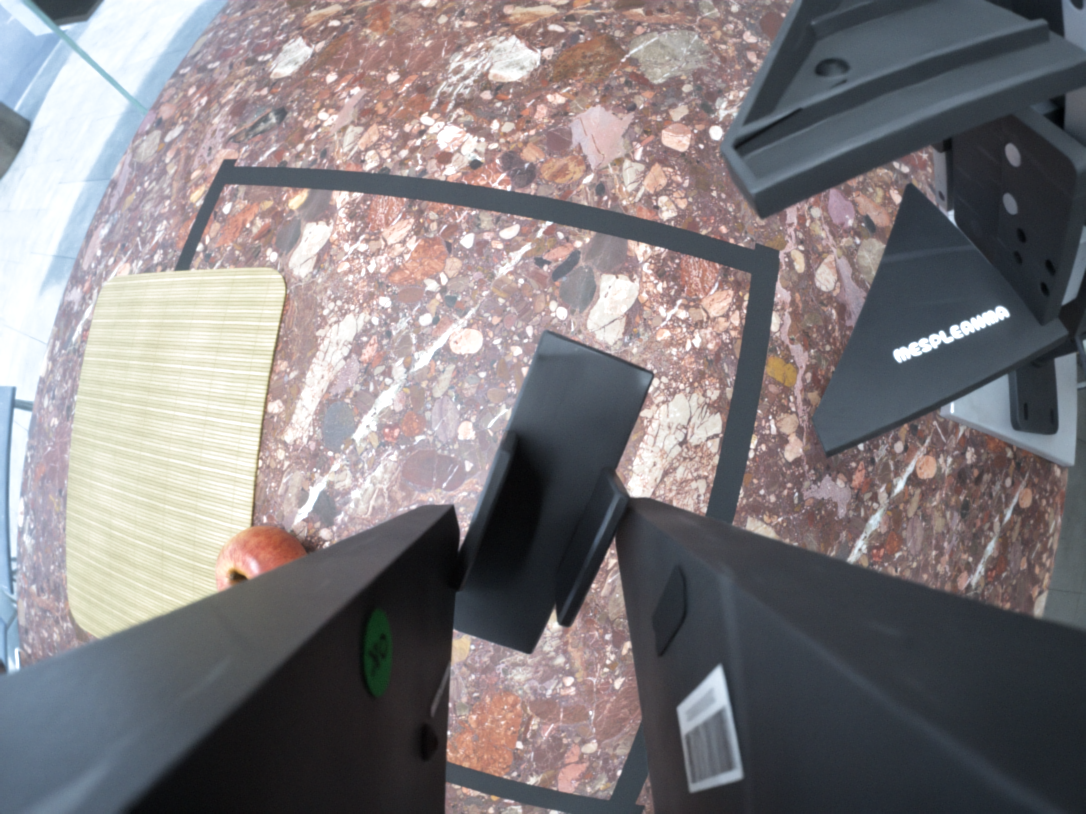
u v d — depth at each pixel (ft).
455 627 0.337
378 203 1.162
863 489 1.012
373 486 1.072
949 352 0.310
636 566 0.261
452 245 1.134
